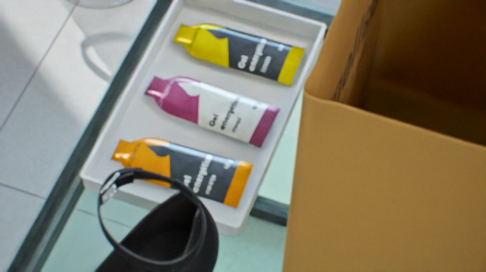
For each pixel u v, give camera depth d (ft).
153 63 3.765
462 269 2.679
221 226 3.355
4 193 7.055
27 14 7.896
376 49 3.624
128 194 3.398
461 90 3.643
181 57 3.783
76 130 7.345
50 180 7.120
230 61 3.735
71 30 7.824
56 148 7.260
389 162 2.465
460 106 3.706
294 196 2.690
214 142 3.591
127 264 3.149
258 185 3.432
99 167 3.524
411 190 2.514
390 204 2.581
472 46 3.477
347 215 2.674
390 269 2.788
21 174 7.139
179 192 3.014
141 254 3.163
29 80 7.567
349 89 3.229
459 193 2.463
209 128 3.591
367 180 2.542
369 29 3.262
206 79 3.734
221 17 3.889
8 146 7.258
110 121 3.535
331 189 2.617
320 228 2.757
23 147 7.257
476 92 3.626
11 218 6.954
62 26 7.845
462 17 3.399
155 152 3.510
